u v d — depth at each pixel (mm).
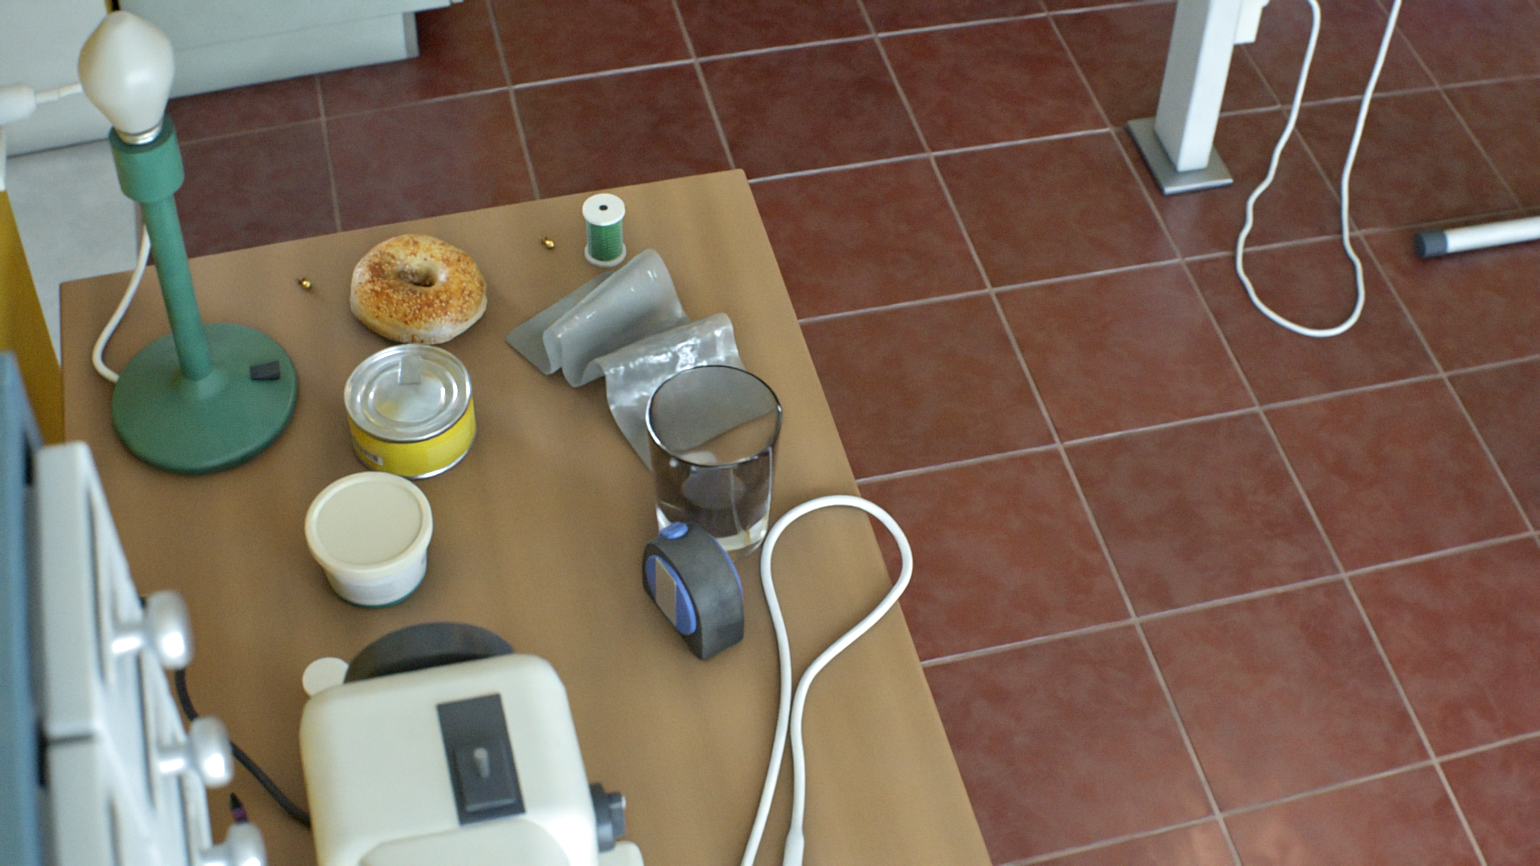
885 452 2437
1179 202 2730
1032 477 2420
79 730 552
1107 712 2213
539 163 2740
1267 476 2431
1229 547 2362
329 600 1342
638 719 1292
